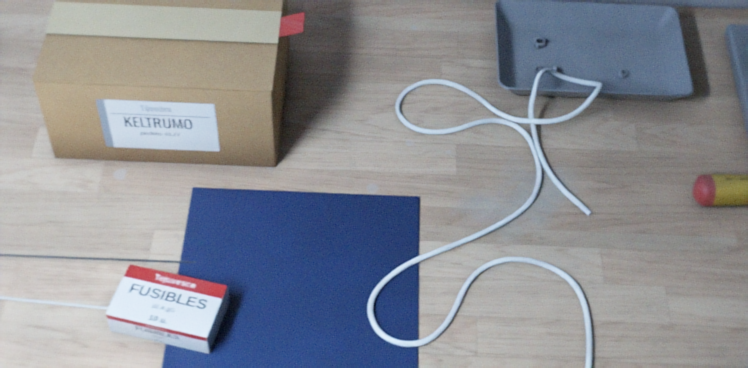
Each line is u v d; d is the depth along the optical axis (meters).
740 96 1.331
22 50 1.361
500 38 1.363
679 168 1.272
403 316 1.138
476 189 1.245
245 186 1.239
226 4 1.244
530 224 1.217
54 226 1.199
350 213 1.218
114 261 1.173
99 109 1.194
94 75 1.171
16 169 1.246
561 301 1.156
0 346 1.107
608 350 1.121
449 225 1.213
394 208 1.224
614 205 1.236
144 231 1.198
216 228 1.201
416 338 1.123
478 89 1.341
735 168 1.274
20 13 1.401
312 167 1.259
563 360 1.113
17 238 1.188
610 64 1.368
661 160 1.278
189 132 1.217
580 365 1.110
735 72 1.354
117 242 1.188
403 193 1.239
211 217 1.210
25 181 1.236
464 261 1.184
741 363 1.116
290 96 1.326
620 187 1.252
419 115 1.312
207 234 1.196
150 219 1.208
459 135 1.294
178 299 1.108
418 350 1.116
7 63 1.347
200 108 1.188
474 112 1.317
